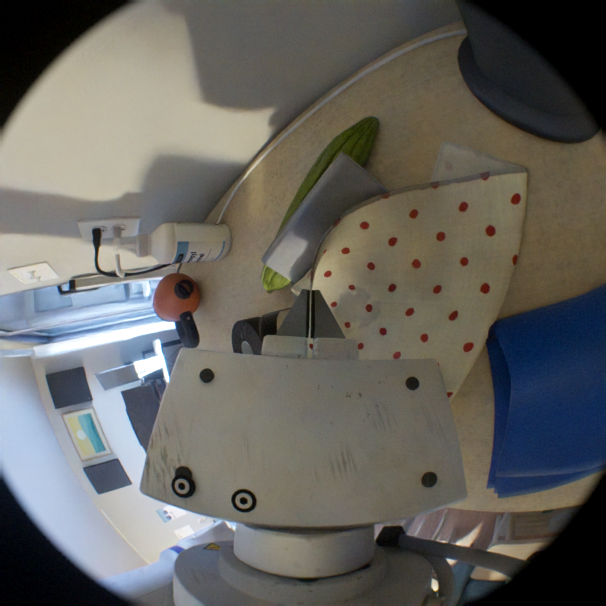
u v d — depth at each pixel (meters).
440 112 0.097
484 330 0.095
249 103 0.156
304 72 0.129
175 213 0.323
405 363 0.088
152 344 2.387
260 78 0.128
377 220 0.129
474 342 0.099
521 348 0.075
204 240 0.273
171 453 0.057
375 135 0.131
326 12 0.064
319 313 0.124
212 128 0.176
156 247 0.240
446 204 0.110
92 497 1.174
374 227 0.133
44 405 1.175
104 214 0.234
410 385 0.078
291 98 0.161
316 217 0.138
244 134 0.200
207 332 0.437
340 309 0.188
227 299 0.342
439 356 0.119
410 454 0.060
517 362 0.075
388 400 0.076
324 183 0.121
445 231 0.117
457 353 0.108
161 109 0.125
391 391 0.079
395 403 0.075
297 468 0.059
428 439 0.064
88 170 0.144
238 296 0.314
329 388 0.080
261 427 0.068
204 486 0.051
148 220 0.309
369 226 0.133
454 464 0.055
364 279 0.164
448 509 0.741
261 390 0.078
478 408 0.113
